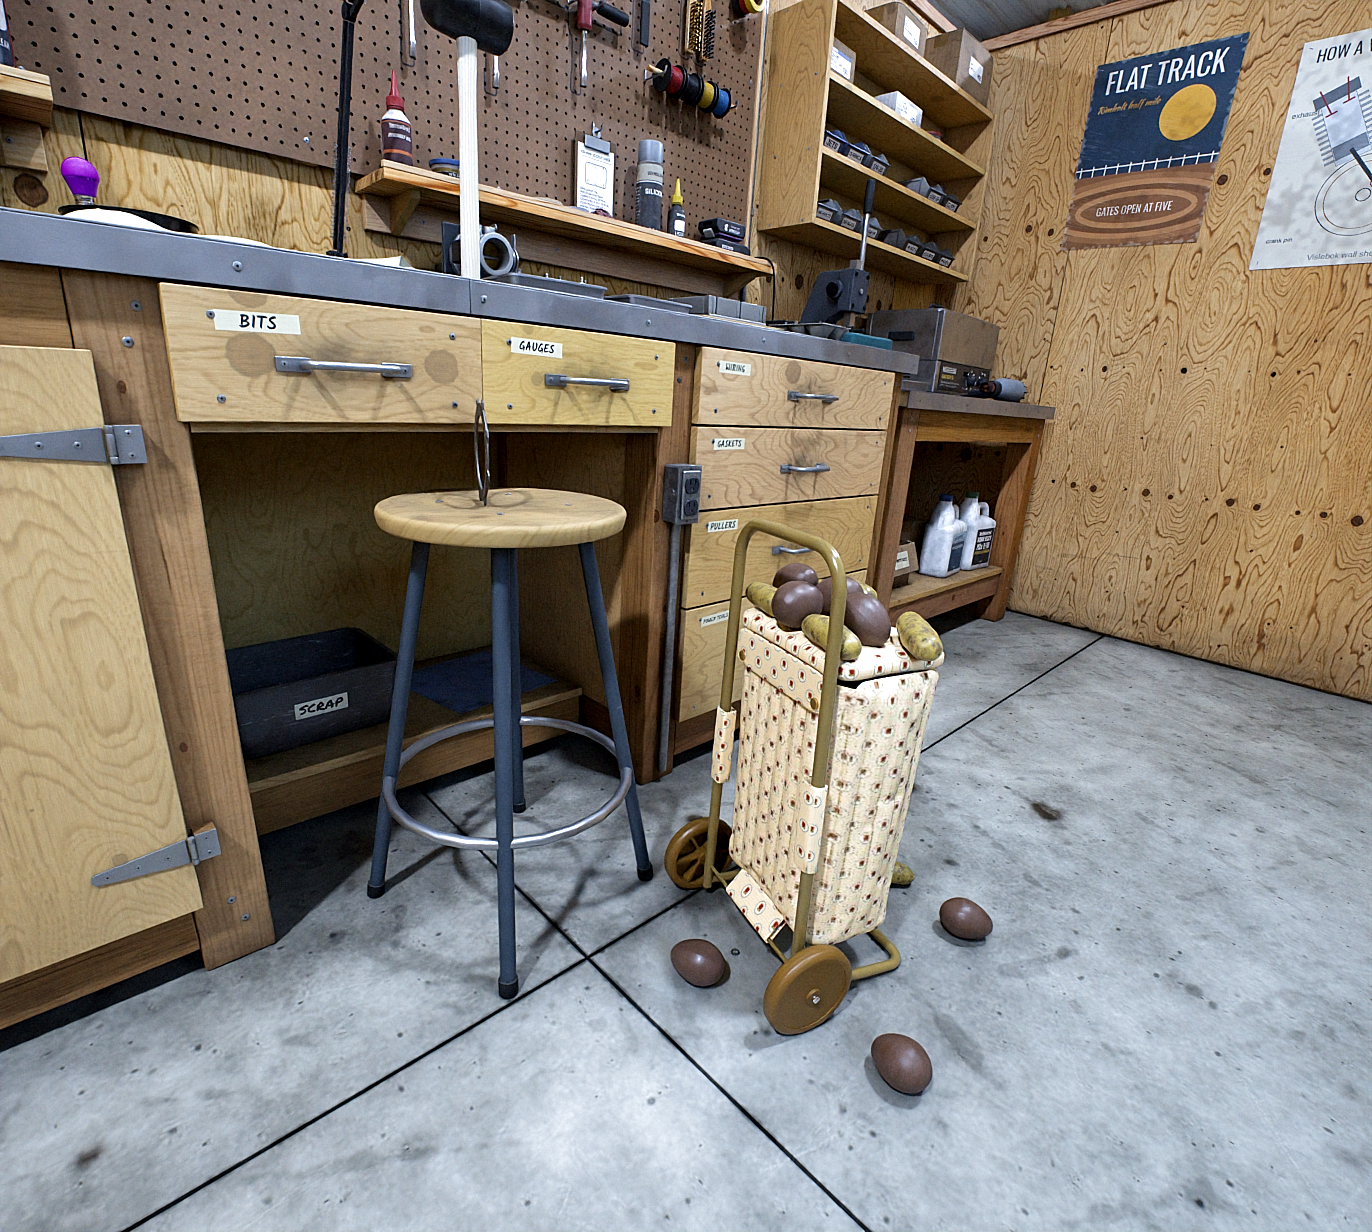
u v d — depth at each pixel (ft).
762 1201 2.222
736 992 3.045
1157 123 7.132
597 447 4.342
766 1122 2.481
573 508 2.943
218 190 3.789
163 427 2.340
